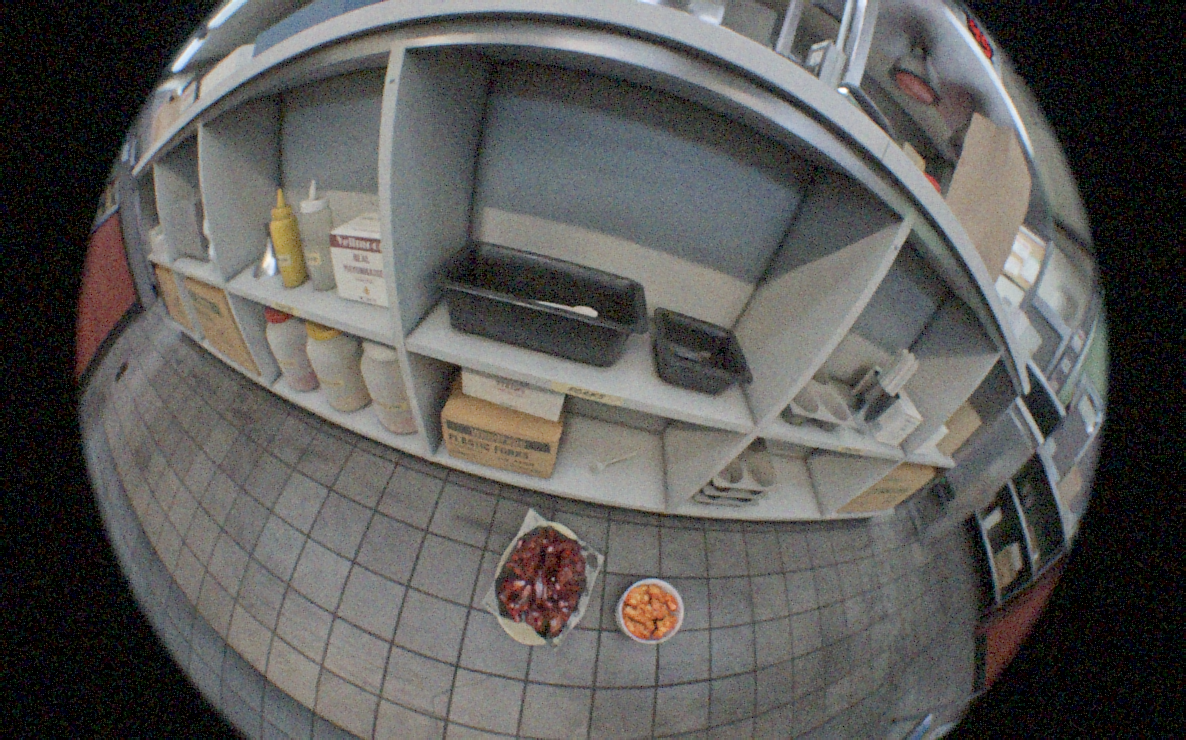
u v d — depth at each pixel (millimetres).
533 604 543
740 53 151
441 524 653
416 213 347
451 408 580
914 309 517
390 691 296
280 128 342
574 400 836
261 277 414
